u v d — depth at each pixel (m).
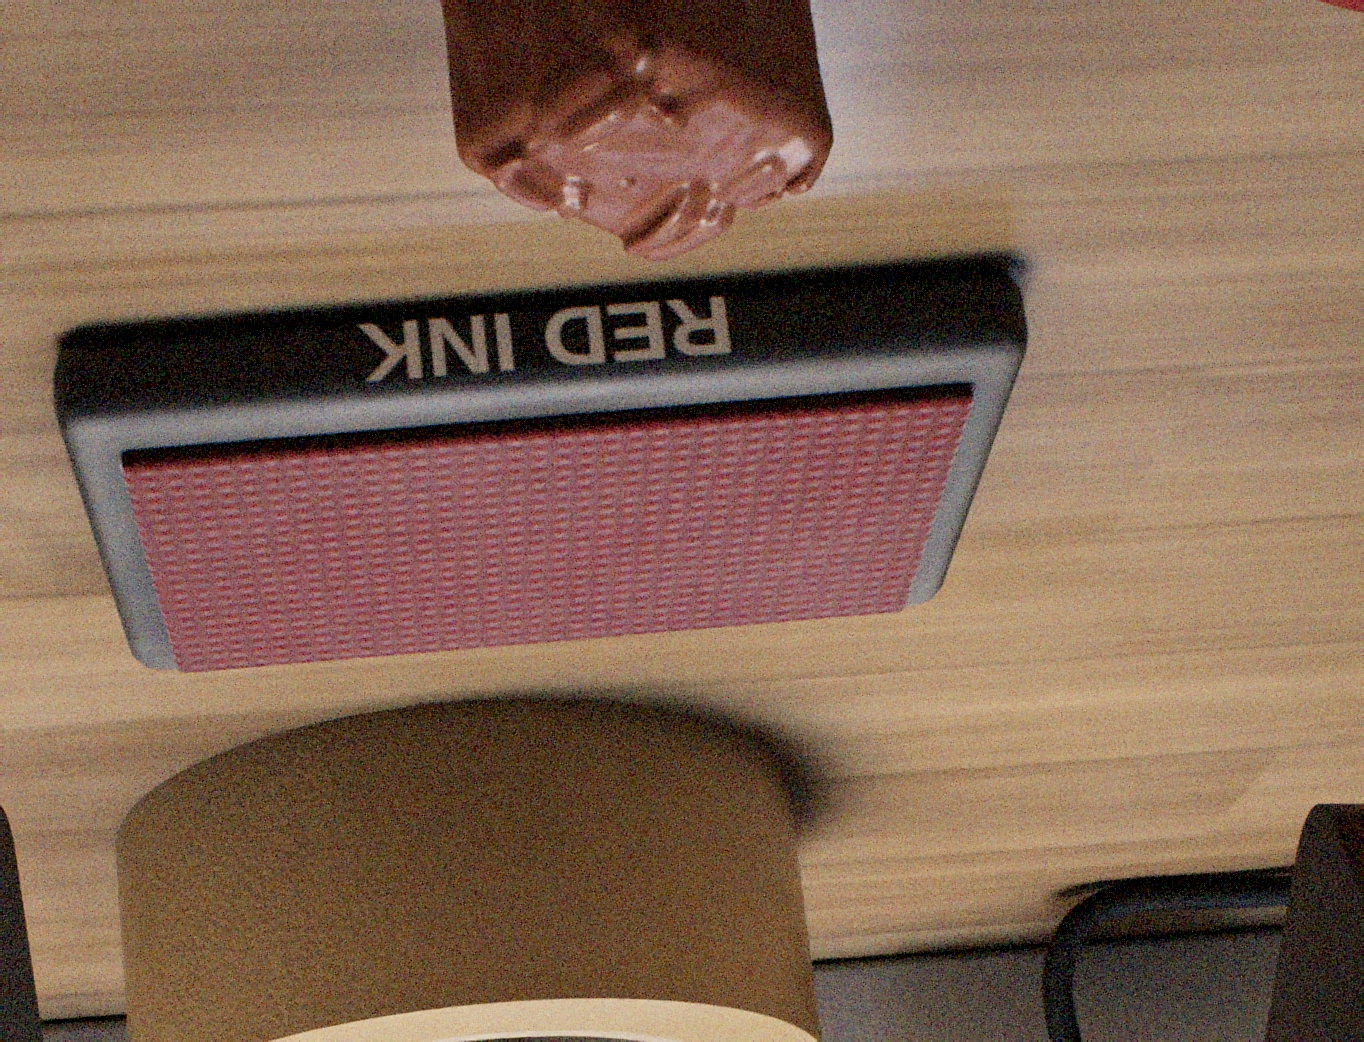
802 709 0.447
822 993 0.582
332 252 0.303
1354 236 0.323
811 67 0.243
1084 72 0.286
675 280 0.317
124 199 0.289
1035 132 0.295
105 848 0.475
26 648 0.393
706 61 0.232
